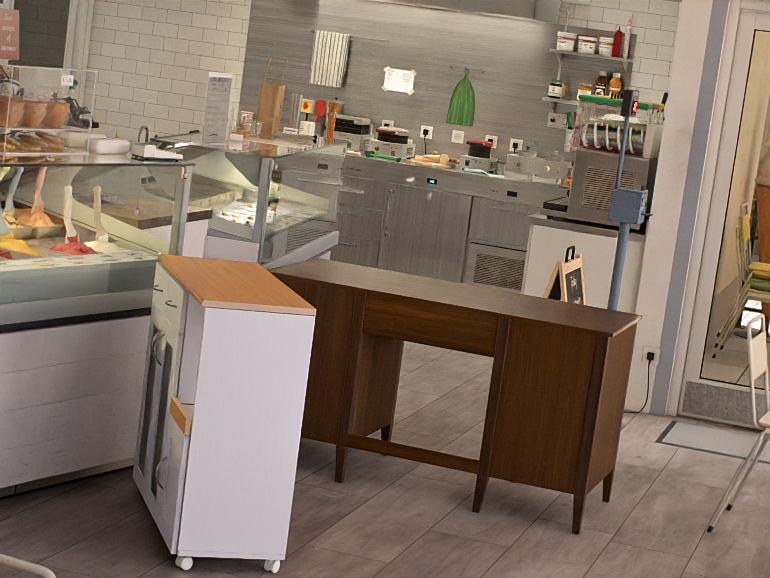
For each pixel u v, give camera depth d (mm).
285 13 12482
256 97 12613
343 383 6767
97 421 6255
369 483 6858
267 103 8629
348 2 12333
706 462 8005
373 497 6661
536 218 9082
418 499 6717
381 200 11708
